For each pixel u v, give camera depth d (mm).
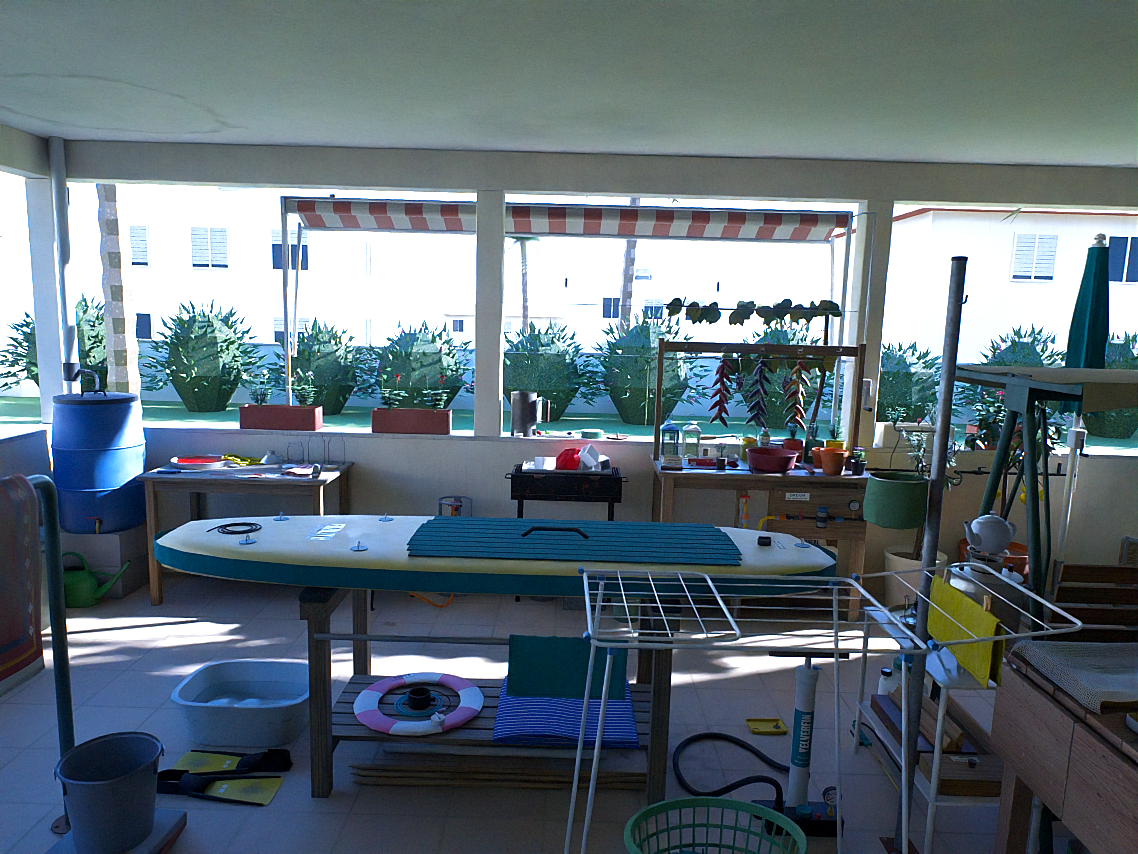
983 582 2415
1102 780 1836
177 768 2878
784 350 4566
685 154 4543
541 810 2700
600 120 3806
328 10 2496
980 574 2456
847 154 4422
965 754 2652
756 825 2651
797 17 2447
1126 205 4603
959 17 2411
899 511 2311
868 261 4667
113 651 3837
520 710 2923
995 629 1975
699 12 2429
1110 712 1944
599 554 2695
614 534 2957
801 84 3138
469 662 3825
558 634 4189
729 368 4536
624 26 2563
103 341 12632
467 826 2605
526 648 2608
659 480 4780
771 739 3198
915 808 2768
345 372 12590
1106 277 4385
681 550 2770
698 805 2380
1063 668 2072
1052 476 4847
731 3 2353
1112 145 4030
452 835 2558
